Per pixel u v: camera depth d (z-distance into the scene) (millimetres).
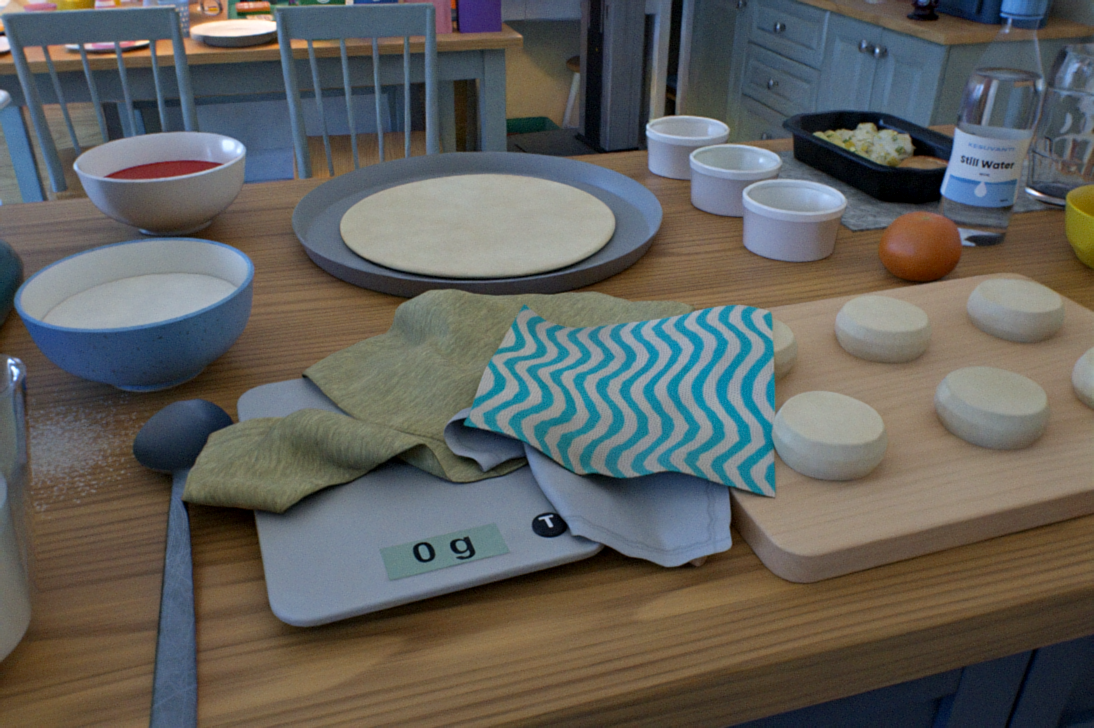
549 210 897
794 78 2931
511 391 555
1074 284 785
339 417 522
